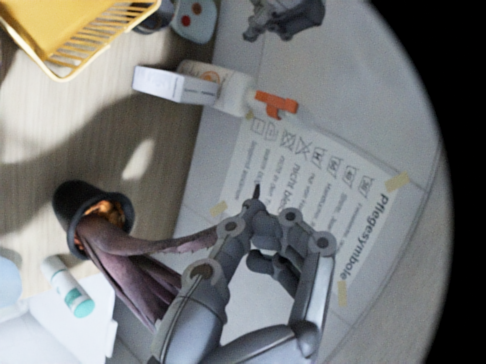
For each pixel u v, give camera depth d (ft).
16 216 1.388
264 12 0.767
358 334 0.996
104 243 1.132
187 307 0.436
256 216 0.548
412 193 0.848
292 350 0.340
